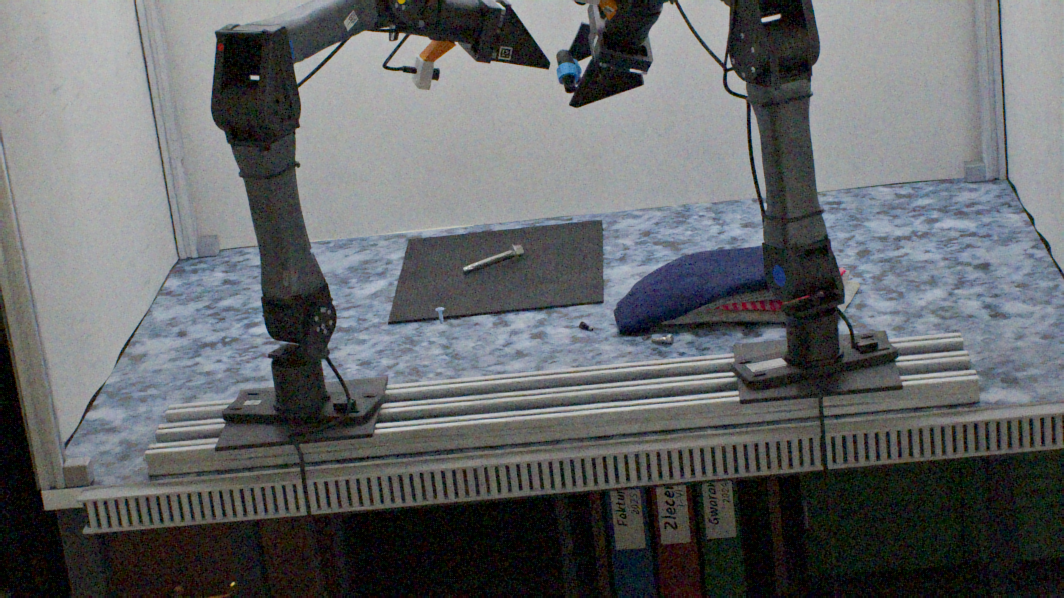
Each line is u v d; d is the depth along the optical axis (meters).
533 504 4.543
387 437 2.665
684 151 3.473
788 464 2.607
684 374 2.757
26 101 2.801
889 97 3.432
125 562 3.937
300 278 2.671
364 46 3.443
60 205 2.918
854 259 3.155
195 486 2.662
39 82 2.872
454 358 2.964
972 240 3.173
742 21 2.564
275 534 3.899
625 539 3.900
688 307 2.954
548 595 4.238
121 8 3.329
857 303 2.983
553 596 4.232
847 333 2.881
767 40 2.560
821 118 3.443
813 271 2.643
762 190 3.483
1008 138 3.396
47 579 4.391
